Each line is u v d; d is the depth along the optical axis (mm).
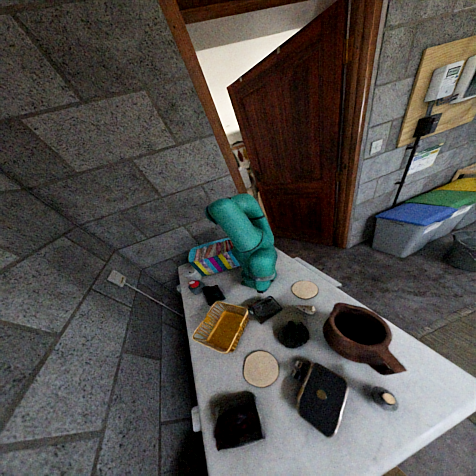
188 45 579
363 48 787
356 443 302
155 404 544
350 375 383
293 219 1941
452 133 1275
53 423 326
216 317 624
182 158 755
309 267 743
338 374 390
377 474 273
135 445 423
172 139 702
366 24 736
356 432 312
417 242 1356
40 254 521
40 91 516
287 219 2011
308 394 349
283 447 320
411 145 1201
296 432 332
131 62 543
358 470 279
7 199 540
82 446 341
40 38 463
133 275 916
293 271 722
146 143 680
